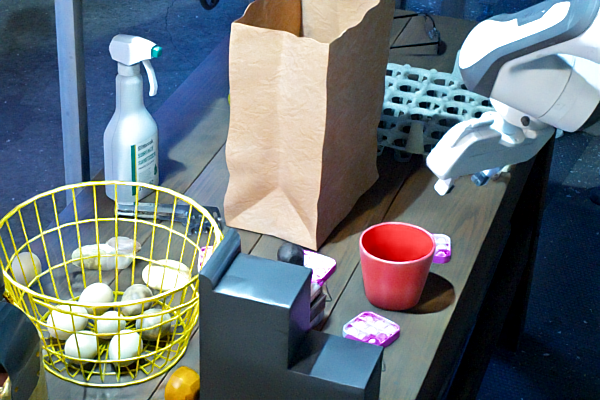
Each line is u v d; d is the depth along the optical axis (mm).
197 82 2569
